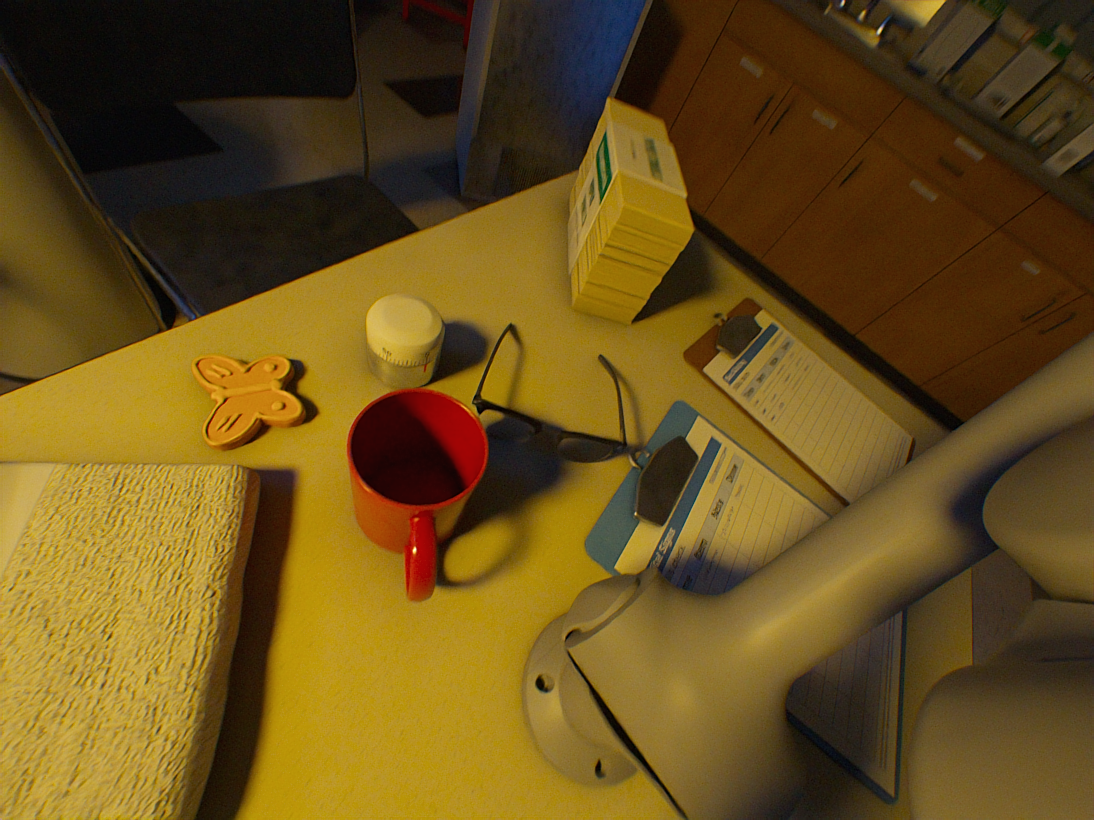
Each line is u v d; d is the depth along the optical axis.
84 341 0.899
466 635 0.292
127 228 1.194
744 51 1.761
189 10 0.638
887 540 0.178
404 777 0.245
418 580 0.232
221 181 1.393
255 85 0.749
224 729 0.231
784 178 1.918
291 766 0.232
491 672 0.286
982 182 1.571
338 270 0.416
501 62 1.389
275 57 0.742
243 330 0.351
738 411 0.510
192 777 0.200
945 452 0.184
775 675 0.187
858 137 1.701
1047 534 0.089
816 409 0.557
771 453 0.491
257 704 0.240
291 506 0.297
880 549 0.178
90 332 0.895
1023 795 0.058
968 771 0.064
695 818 0.190
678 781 0.189
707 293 0.622
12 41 0.529
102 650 0.208
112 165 1.284
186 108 1.510
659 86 2.008
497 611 0.307
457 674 0.279
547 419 0.409
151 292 1.051
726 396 0.513
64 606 0.212
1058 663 0.071
